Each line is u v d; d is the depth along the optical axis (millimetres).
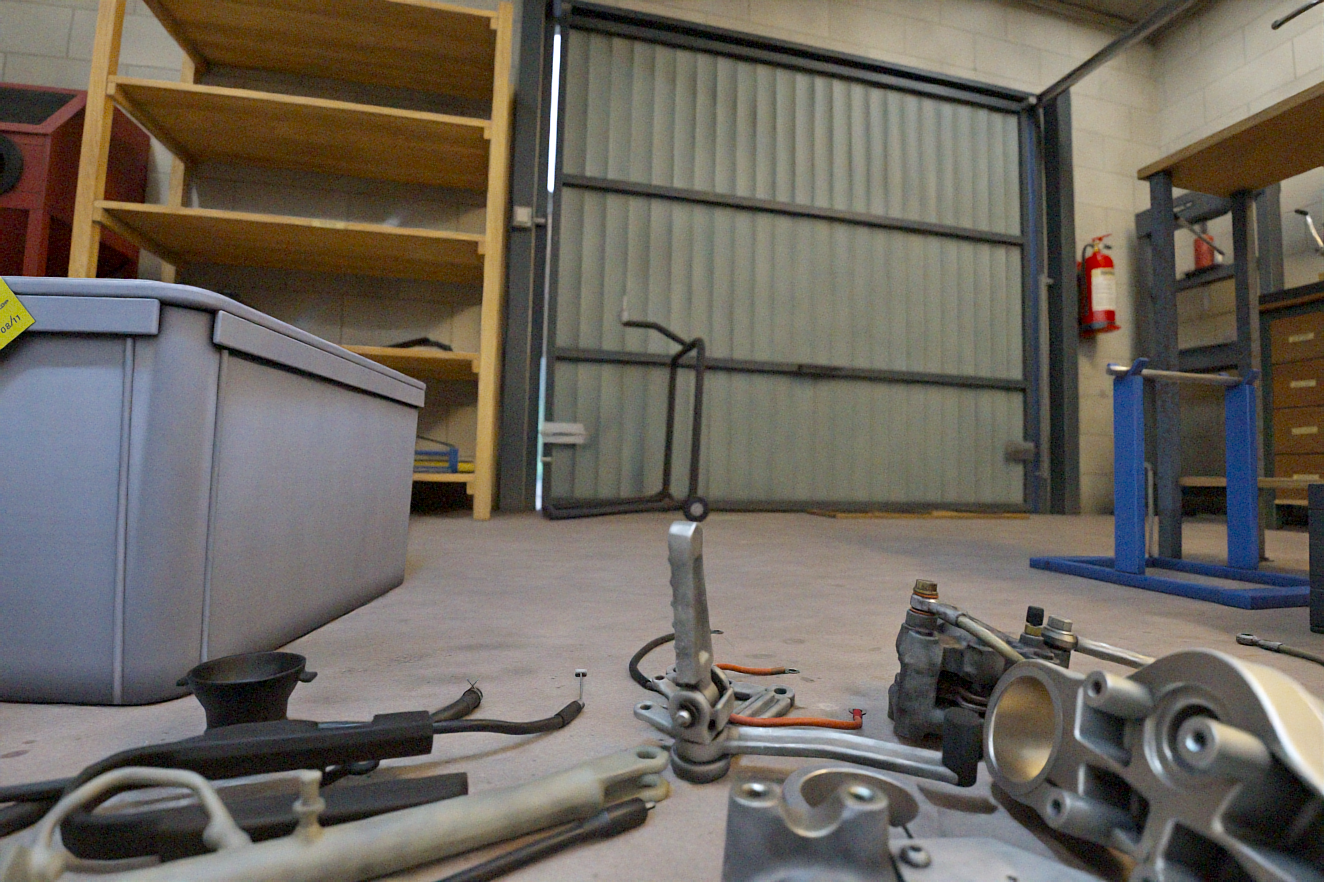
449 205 2399
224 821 225
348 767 315
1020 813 300
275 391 506
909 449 2878
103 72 1710
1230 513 1049
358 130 1986
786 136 2809
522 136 2377
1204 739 192
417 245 1983
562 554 1195
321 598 607
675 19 2652
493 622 657
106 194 1936
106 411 396
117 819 234
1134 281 3173
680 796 313
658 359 2586
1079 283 3082
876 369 2819
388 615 672
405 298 2347
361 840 232
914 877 210
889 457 2852
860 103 2907
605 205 2597
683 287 2662
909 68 2914
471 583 873
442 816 251
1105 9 3183
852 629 665
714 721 333
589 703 436
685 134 2697
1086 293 2952
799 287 2787
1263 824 190
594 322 2566
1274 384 2206
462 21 1999
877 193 2904
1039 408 2994
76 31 2122
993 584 964
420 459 2137
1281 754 180
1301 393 2121
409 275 2302
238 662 374
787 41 2771
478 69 2250
